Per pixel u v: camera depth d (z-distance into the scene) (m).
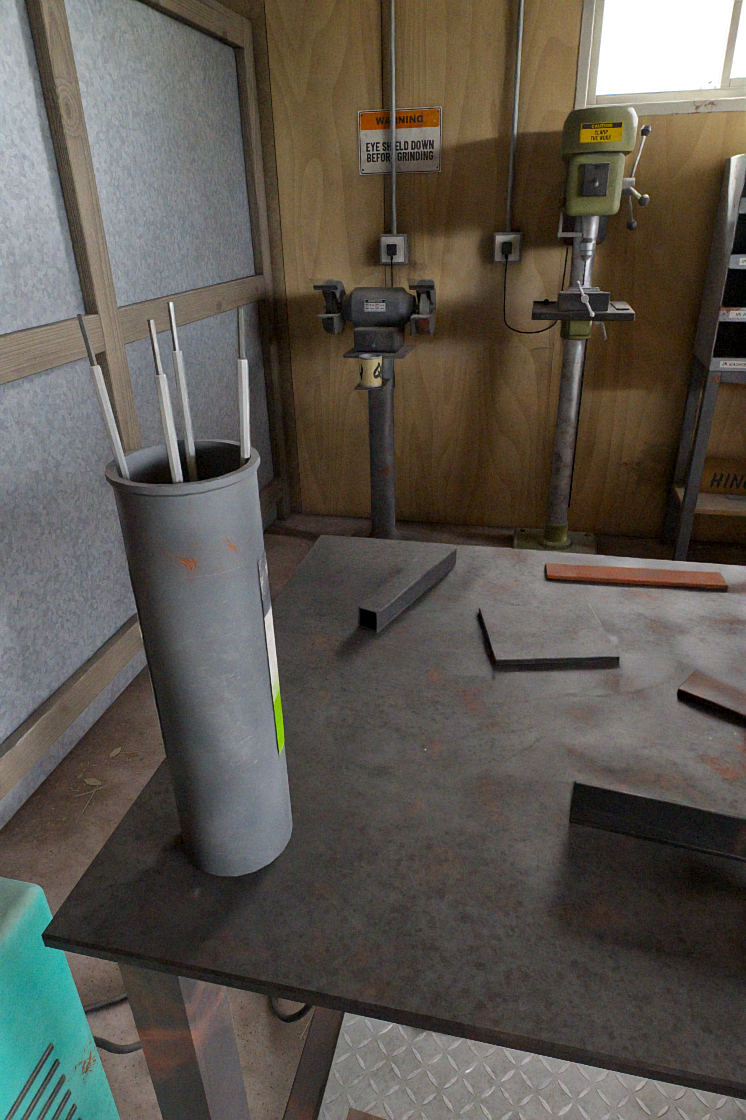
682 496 2.611
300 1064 0.937
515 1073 0.916
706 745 0.567
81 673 1.786
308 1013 1.220
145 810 0.518
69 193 1.608
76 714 1.758
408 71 2.393
